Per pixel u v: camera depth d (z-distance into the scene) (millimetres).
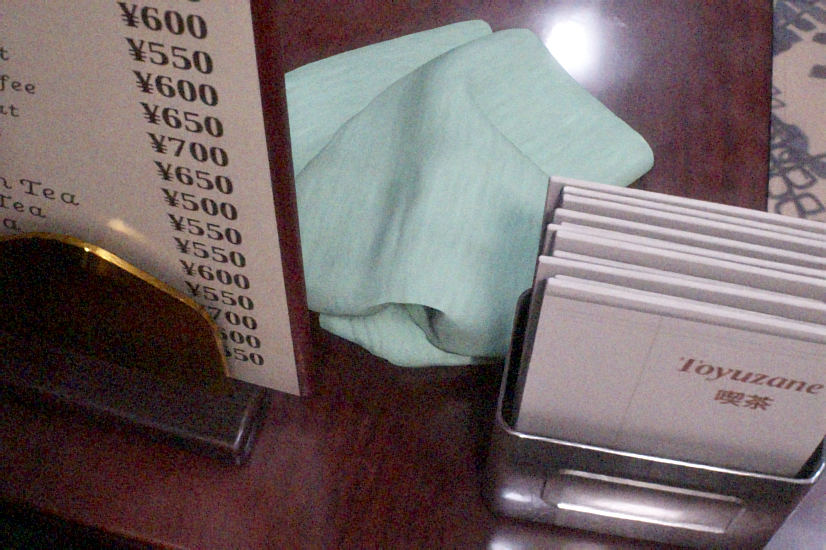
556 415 310
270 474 367
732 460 312
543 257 267
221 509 359
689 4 507
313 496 363
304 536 355
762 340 261
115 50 251
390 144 405
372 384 388
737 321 258
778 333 259
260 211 288
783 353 264
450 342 367
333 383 388
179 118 266
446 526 358
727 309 262
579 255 269
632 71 479
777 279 263
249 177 277
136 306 335
